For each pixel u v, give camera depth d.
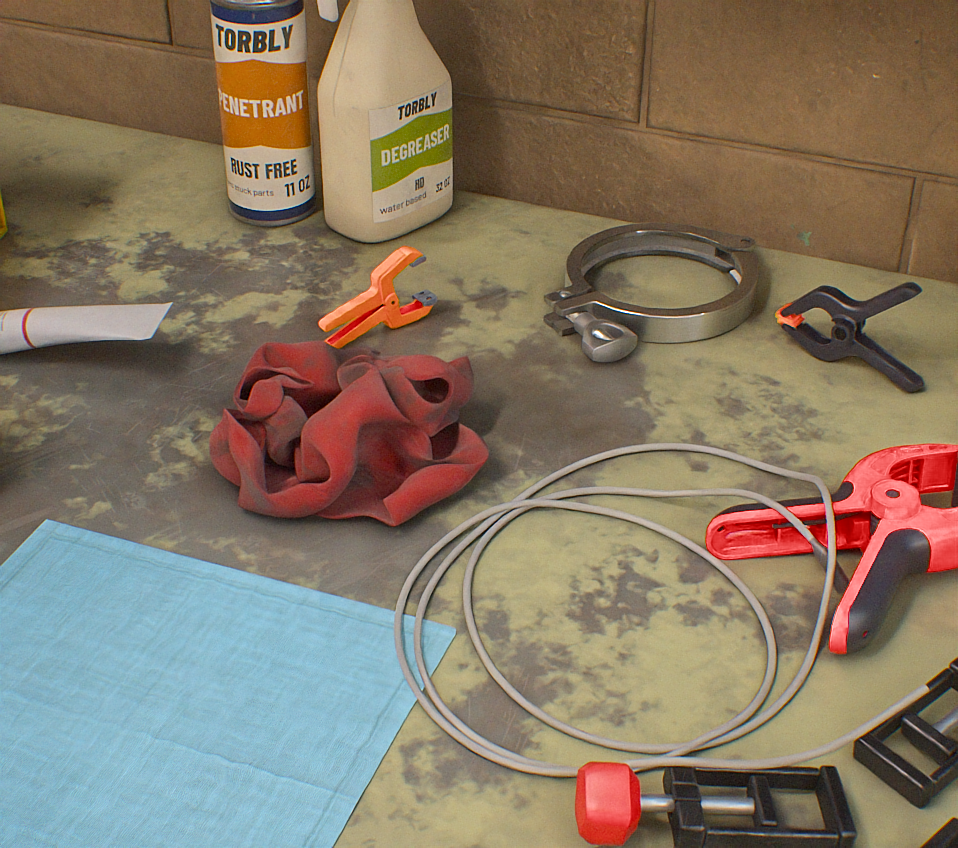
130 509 0.912
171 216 1.209
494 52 1.197
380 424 0.906
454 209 1.219
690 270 1.141
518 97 1.209
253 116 1.144
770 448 0.961
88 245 1.171
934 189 1.120
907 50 1.075
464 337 1.066
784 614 0.838
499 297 1.109
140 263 1.149
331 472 0.880
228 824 0.720
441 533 0.894
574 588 0.855
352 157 1.131
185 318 1.086
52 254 1.160
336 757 0.753
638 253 1.156
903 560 0.831
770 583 0.859
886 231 1.151
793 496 0.922
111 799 0.732
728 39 1.120
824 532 0.876
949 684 0.775
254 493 0.892
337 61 1.111
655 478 0.936
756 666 0.806
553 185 1.238
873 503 0.854
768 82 1.125
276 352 0.981
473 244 1.173
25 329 1.022
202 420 0.985
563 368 1.033
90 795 0.734
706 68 1.138
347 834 0.716
